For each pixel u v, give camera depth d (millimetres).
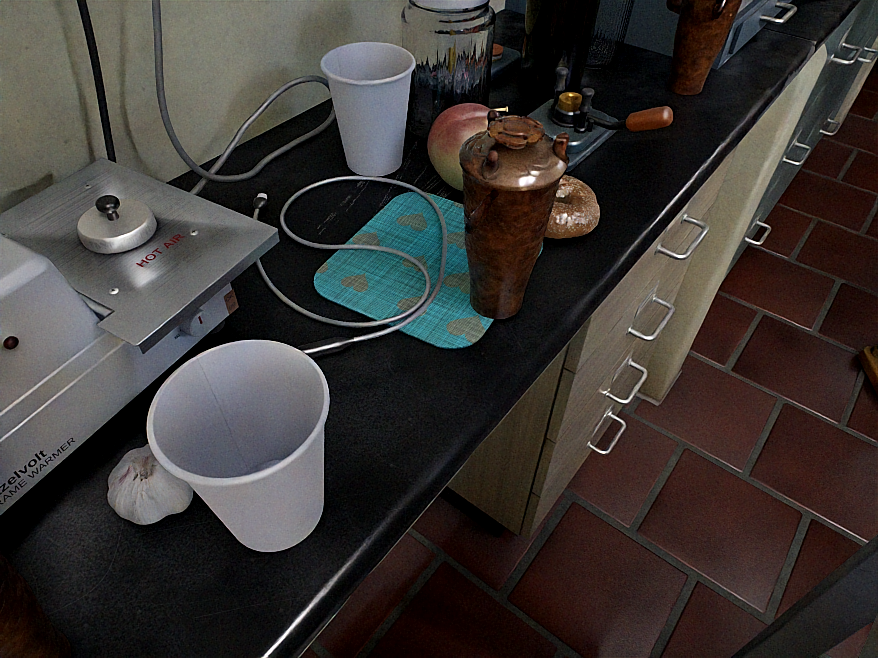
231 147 626
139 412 442
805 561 1198
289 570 366
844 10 1010
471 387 461
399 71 627
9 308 330
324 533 382
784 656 696
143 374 430
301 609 351
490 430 456
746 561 1196
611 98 780
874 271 1790
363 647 1083
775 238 1888
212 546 375
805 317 1656
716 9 687
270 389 367
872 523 1253
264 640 339
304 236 582
